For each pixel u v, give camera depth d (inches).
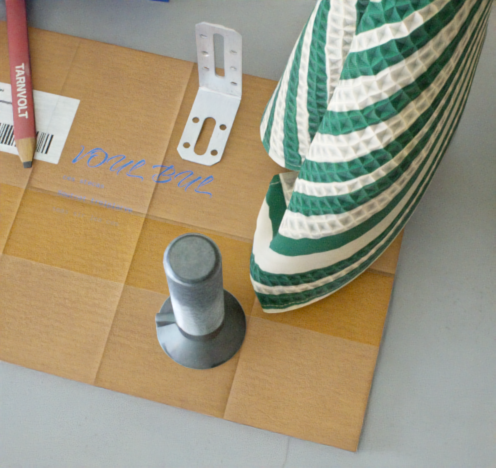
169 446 23.29
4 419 23.42
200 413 23.53
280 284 23.38
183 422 23.49
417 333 24.35
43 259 24.65
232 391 23.61
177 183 25.42
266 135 24.54
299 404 23.53
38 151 25.66
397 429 23.53
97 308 24.24
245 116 26.12
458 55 18.34
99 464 23.11
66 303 24.27
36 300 24.28
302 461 23.23
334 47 19.77
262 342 24.03
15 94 25.89
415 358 24.14
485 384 23.94
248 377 23.73
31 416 23.46
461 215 25.45
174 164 25.60
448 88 19.02
